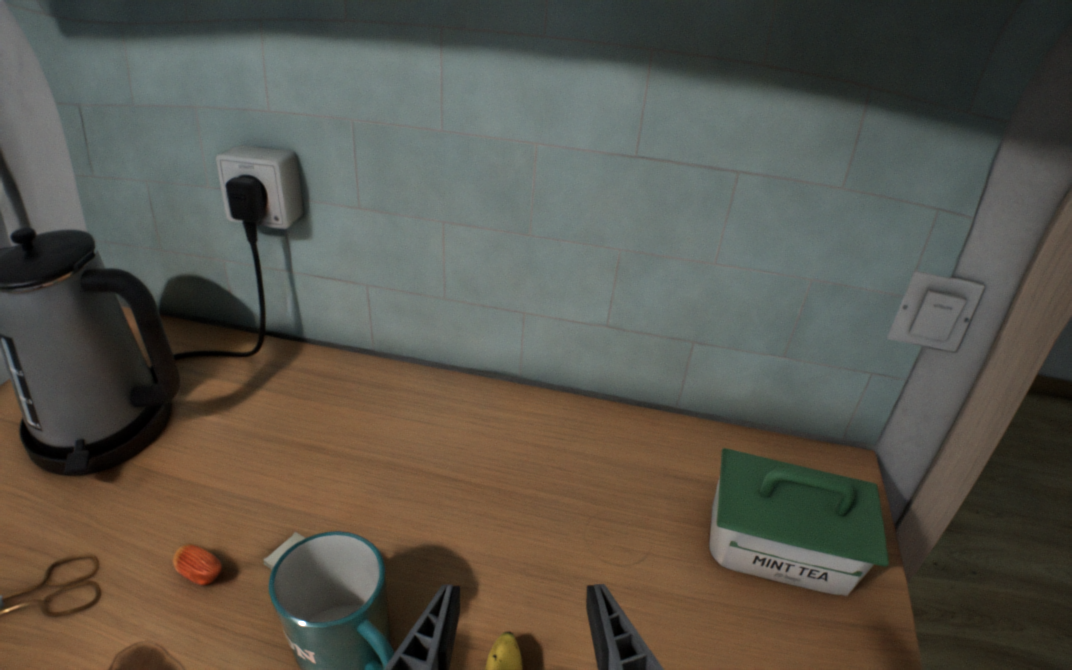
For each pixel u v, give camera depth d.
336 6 0.597
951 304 0.616
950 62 0.501
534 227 0.684
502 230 0.695
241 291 0.827
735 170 0.605
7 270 0.524
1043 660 1.459
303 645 0.434
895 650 0.518
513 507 0.634
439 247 0.724
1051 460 2.096
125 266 0.850
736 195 0.618
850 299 0.651
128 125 0.720
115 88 0.694
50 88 0.712
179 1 0.619
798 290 0.659
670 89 0.578
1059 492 1.960
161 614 0.503
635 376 0.765
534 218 0.679
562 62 0.585
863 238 0.613
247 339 0.839
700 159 0.607
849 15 0.504
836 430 0.745
